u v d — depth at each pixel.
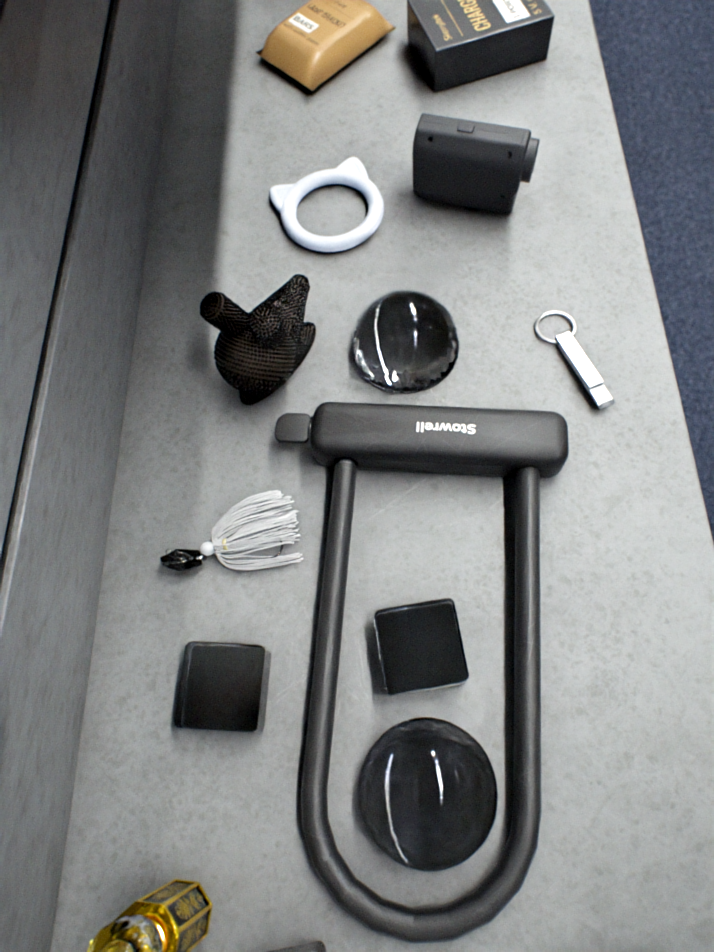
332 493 0.431
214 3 0.663
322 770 0.371
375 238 0.534
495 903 0.342
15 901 0.331
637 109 1.648
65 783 0.382
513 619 0.411
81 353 0.425
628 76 1.694
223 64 0.627
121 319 0.489
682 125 1.617
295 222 0.532
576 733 0.384
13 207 0.357
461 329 0.495
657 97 1.658
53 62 0.407
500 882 0.345
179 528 0.450
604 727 0.384
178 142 0.591
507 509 0.439
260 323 0.404
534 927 0.350
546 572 0.421
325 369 0.490
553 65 0.596
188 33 0.648
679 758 0.375
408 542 0.435
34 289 0.373
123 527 0.453
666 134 1.610
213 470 0.465
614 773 0.375
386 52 0.618
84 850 0.379
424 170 0.502
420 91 0.595
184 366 0.500
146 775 0.392
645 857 0.358
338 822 0.375
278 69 0.619
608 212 0.528
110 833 0.381
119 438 0.477
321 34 0.591
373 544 0.436
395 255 0.526
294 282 0.476
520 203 0.537
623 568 0.419
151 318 0.519
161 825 0.381
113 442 0.467
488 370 0.480
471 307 0.502
